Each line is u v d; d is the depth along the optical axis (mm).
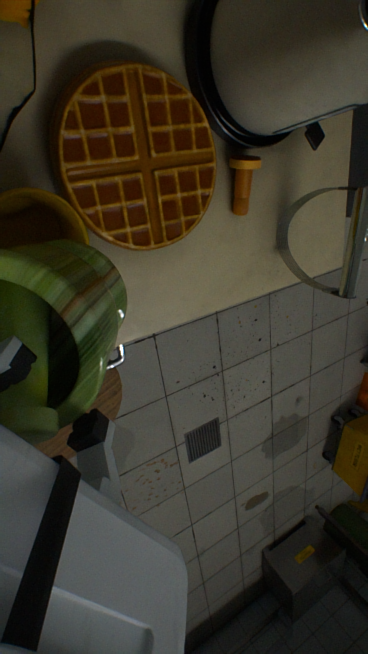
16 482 112
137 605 134
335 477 2632
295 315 1750
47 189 342
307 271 580
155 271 435
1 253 146
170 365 1445
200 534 1965
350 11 226
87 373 166
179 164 368
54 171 330
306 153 495
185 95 344
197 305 486
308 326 1835
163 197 368
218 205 449
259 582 2571
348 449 2141
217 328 1510
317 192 450
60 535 111
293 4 264
